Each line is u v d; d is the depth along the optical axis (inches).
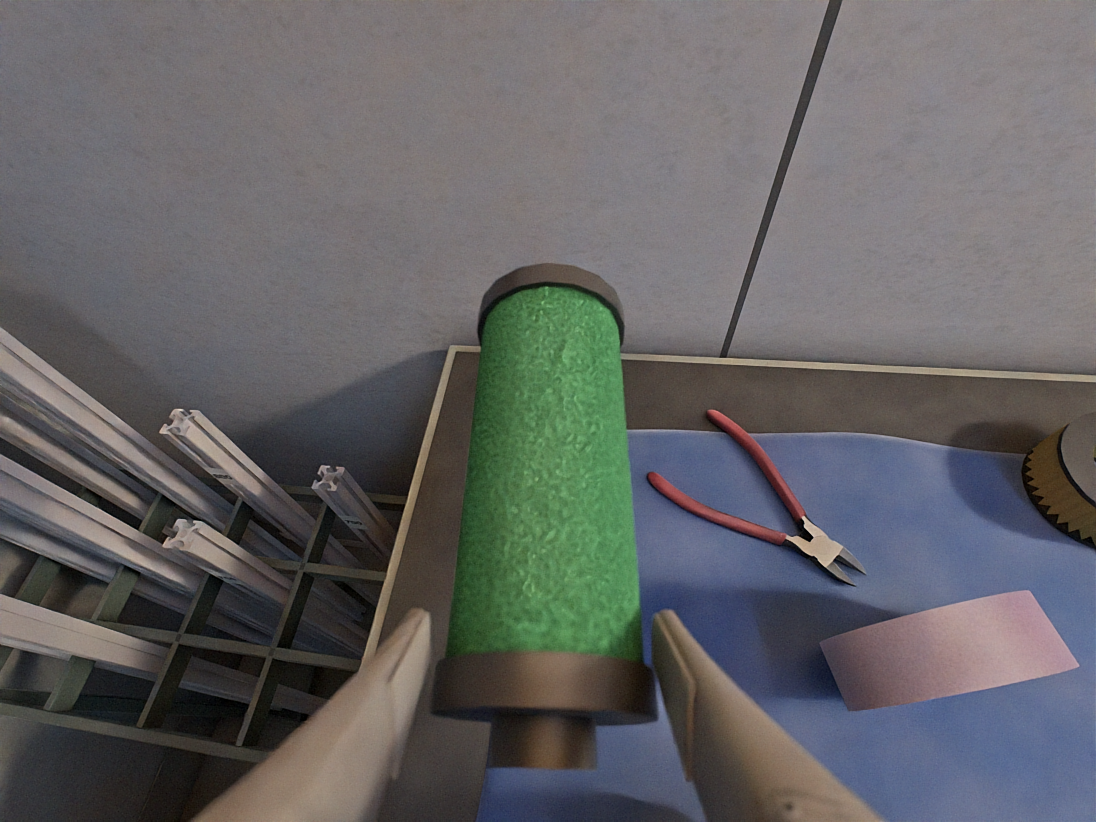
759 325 17.59
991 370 17.90
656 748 13.07
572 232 15.37
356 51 11.87
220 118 13.78
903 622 10.47
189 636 24.40
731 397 17.98
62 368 27.47
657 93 11.75
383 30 11.42
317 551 26.50
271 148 14.34
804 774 2.53
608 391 5.61
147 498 30.37
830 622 14.10
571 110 12.33
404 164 14.20
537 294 6.07
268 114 13.49
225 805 2.32
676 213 14.33
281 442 31.92
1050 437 15.08
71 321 23.39
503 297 6.27
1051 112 10.99
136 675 30.43
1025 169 12.05
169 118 13.99
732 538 15.51
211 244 17.91
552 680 3.78
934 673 9.95
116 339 24.18
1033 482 15.08
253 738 22.56
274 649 23.70
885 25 10.11
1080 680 12.87
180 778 41.13
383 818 12.94
